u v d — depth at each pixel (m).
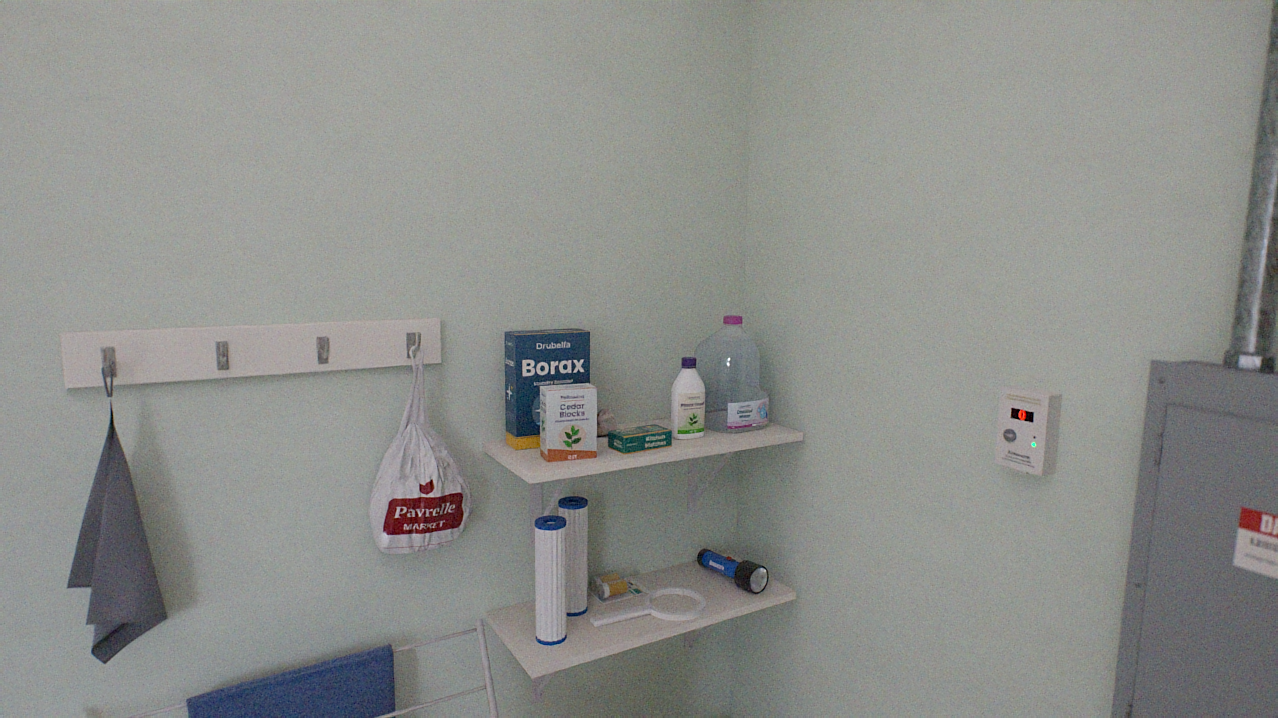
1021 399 1.236
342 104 1.364
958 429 1.384
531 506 1.663
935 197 1.395
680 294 1.796
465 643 1.628
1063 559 1.230
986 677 1.367
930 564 1.458
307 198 1.355
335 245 1.389
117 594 1.200
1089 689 1.207
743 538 1.961
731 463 1.945
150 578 1.231
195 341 1.279
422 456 1.439
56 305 1.190
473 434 1.575
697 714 1.999
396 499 1.417
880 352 1.530
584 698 1.806
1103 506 1.170
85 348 1.202
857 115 1.542
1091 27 1.140
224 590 1.369
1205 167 1.024
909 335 1.466
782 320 1.778
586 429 1.460
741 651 2.000
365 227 1.412
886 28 1.466
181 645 1.345
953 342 1.382
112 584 1.196
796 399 1.754
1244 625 0.927
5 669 1.218
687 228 1.781
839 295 1.617
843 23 1.558
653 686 1.910
